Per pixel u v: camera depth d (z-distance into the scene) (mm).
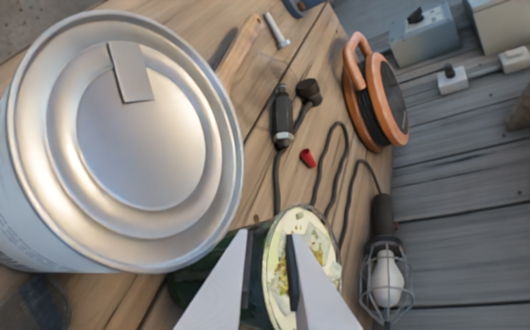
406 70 1173
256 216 378
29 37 997
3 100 93
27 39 991
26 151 87
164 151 127
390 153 850
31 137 89
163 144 128
